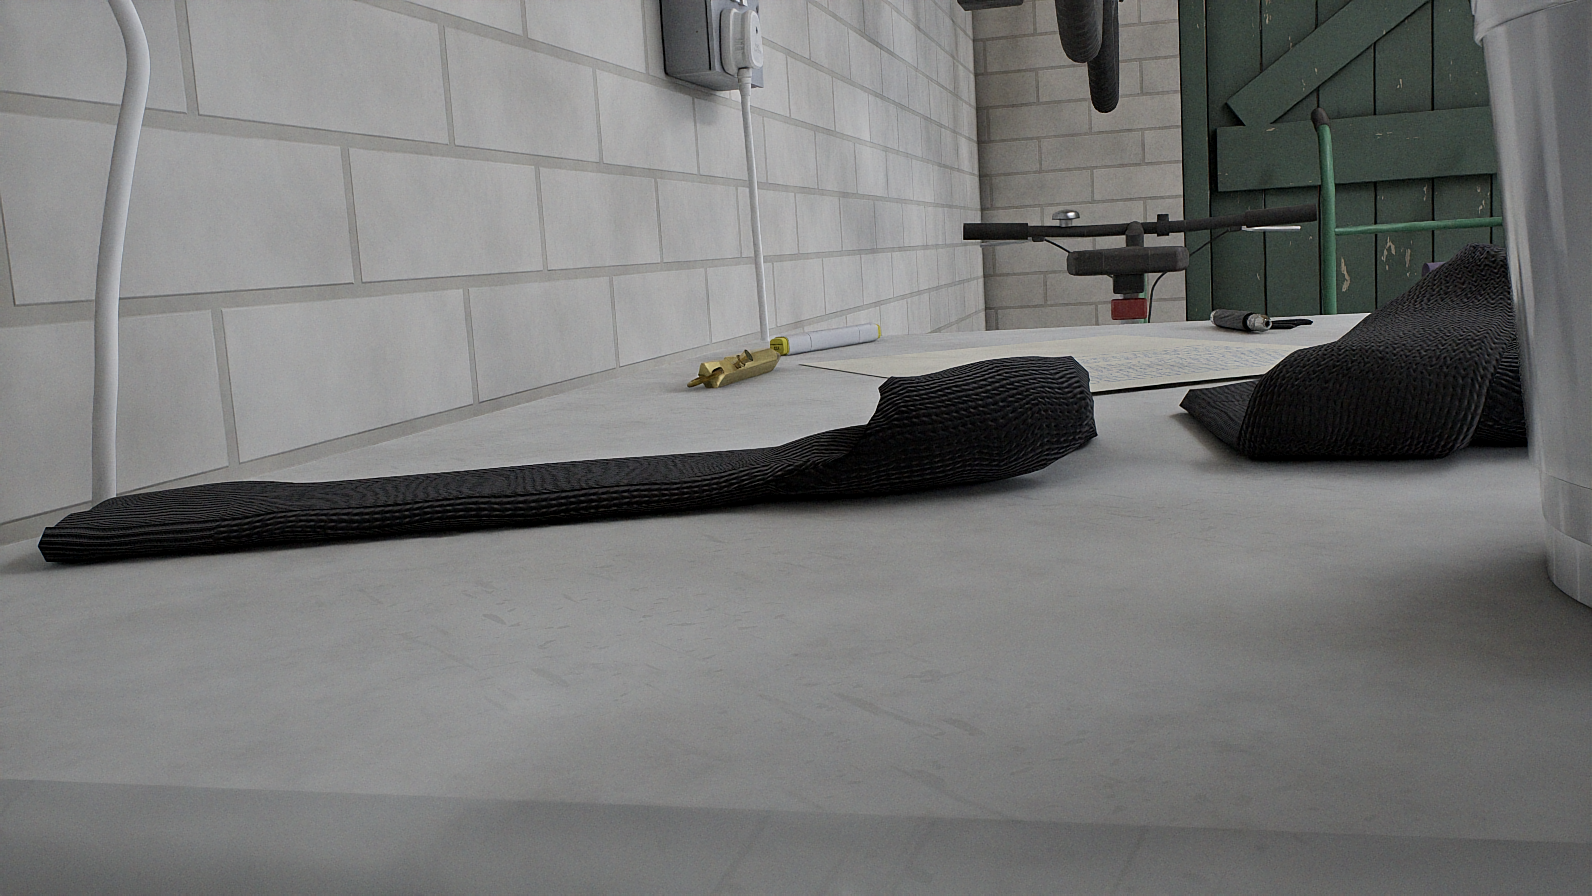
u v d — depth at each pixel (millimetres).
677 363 891
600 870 166
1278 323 871
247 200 624
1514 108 224
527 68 906
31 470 501
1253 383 489
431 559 324
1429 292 416
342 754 195
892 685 210
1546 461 233
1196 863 151
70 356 520
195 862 179
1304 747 175
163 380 568
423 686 224
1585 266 211
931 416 359
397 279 744
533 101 913
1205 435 442
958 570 281
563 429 568
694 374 798
